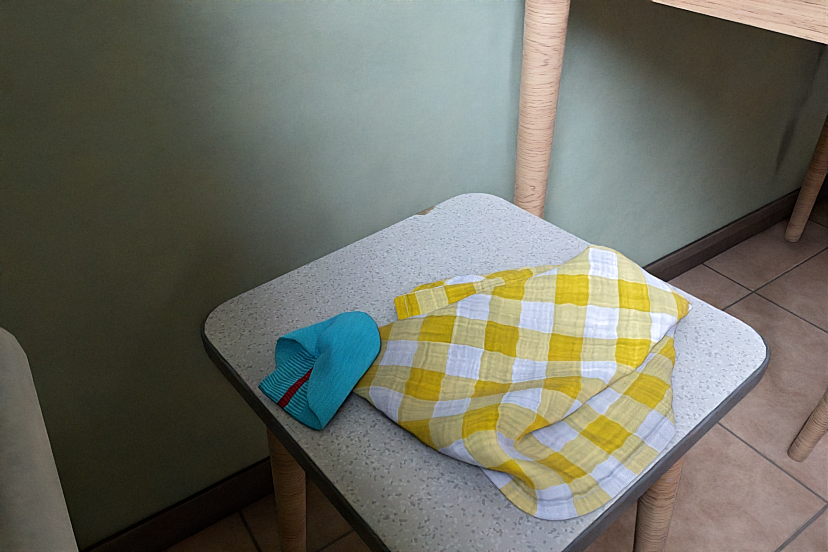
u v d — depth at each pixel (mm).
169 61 567
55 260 596
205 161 630
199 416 786
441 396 439
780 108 1218
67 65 524
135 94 564
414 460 405
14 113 520
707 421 427
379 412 438
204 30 570
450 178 826
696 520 860
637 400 432
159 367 718
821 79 1253
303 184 707
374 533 367
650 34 907
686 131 1078
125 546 805
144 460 771
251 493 888
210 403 785
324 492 407
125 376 699
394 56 692
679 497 888
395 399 430
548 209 972
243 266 715
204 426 798
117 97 557
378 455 409
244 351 490
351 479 395
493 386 444
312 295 542
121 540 802
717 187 1231
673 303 483
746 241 1381
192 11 557
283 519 660
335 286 552
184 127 603
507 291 490
